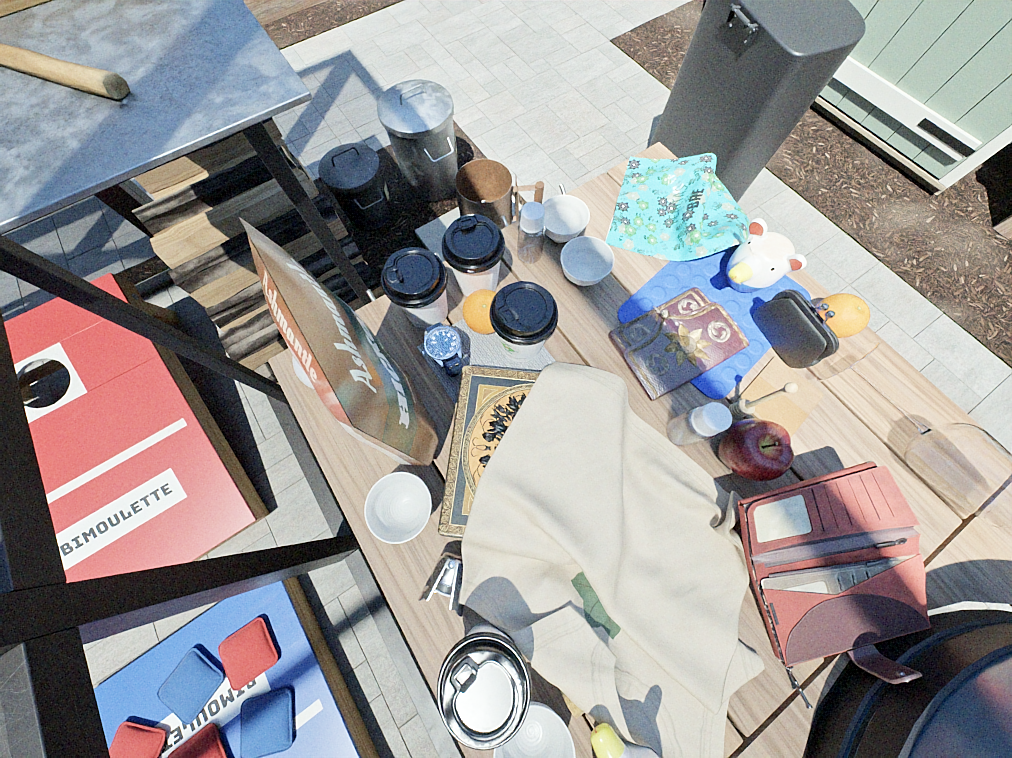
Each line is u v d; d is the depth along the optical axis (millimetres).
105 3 439
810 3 1042
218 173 859
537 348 480
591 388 456
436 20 2082
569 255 552
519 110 1834
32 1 434
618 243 586
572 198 567
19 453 446
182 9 434
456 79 1915
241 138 952
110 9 435
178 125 370
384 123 1331
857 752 345
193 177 956
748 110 1135
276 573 761
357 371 260
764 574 404
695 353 508
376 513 433
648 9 2097
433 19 2086
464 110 1838
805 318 469
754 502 394
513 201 1590
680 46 1976
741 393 507
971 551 439
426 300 454
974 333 1400
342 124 1812
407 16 2096
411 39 2027
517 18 2081
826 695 410
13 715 335
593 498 414
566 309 553
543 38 2020
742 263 499
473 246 470
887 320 1428
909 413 496
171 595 515
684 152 1430
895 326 1419
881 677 360
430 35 2037
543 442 436
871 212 1599
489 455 434
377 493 433
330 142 1773
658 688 396
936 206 1603
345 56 1985
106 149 359
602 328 542
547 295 437
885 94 1551
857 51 1563
